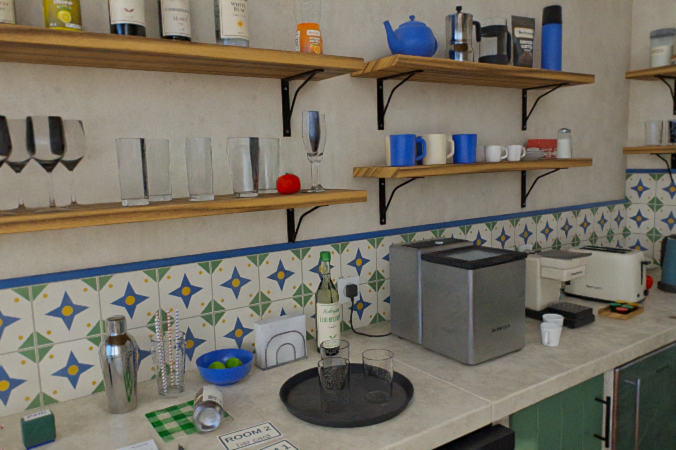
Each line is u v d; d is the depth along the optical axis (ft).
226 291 5.057
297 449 3.511
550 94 7.620
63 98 4.196
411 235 6.307
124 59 4.000
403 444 3.597
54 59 3.916
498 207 7.197
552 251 6.050
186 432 3.786
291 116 5.332
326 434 3.703
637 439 5.309
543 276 5.928
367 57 5.788
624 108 8.735
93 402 4.320
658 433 5.863
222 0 4.283
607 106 8.454
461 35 5.795
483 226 7.000
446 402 4.123
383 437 3.639
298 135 5.394
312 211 5.562
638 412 5.274
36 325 4.187
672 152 7.620
